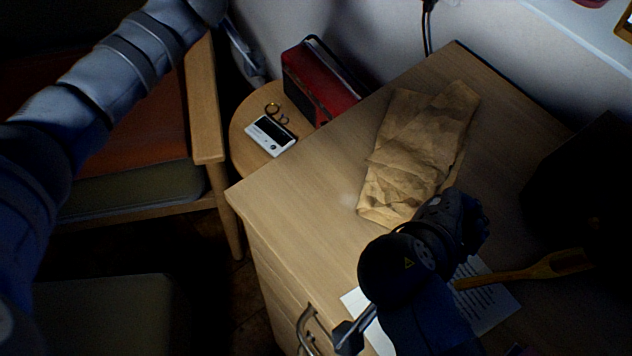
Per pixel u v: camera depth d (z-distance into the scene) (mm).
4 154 387
